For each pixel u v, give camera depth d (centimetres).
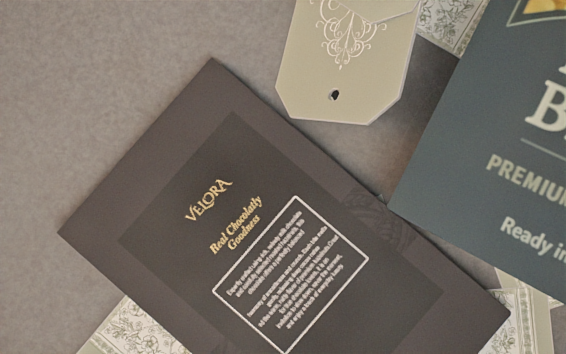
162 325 52.1
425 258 51.9
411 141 53.7
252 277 52.2
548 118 47.9
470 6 54.0
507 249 47.7
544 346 52.2
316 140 53.9
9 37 55.1
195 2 54.8
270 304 52.0
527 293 52.5
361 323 51.7
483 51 49.7
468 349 51.3
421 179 49.9
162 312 52.2
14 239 54.1
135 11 54.9
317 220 52.3
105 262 52.6
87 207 52.9
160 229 52.7
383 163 53.6
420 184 49.9
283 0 54.7
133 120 54.4
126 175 53.0
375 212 52.3
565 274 46.4
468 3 54.0
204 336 52.0
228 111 53.2
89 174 54.2
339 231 52.2
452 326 51.5
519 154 48.1
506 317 51.4
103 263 52.6
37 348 53.5
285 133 52.9
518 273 47.3
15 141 54.5
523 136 48.2
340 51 52.6
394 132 53.8
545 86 48.2
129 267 52.5
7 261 54.0
